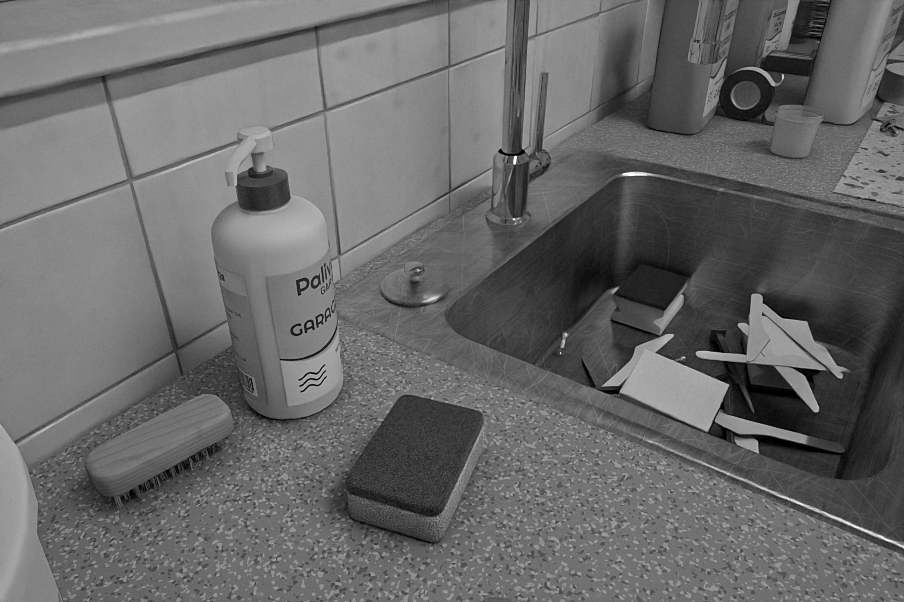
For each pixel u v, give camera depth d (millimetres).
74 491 465
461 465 441
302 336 485
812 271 863
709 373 843
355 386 557
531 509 450
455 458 445
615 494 460
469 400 542
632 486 466
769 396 806
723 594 397
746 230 890
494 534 433
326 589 401
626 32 1172
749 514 446
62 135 453
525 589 400
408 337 608
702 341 900
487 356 587
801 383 753
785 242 868
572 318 927
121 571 412
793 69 1375
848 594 396
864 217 814
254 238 444
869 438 624
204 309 597
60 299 487
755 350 798
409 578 407
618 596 396
